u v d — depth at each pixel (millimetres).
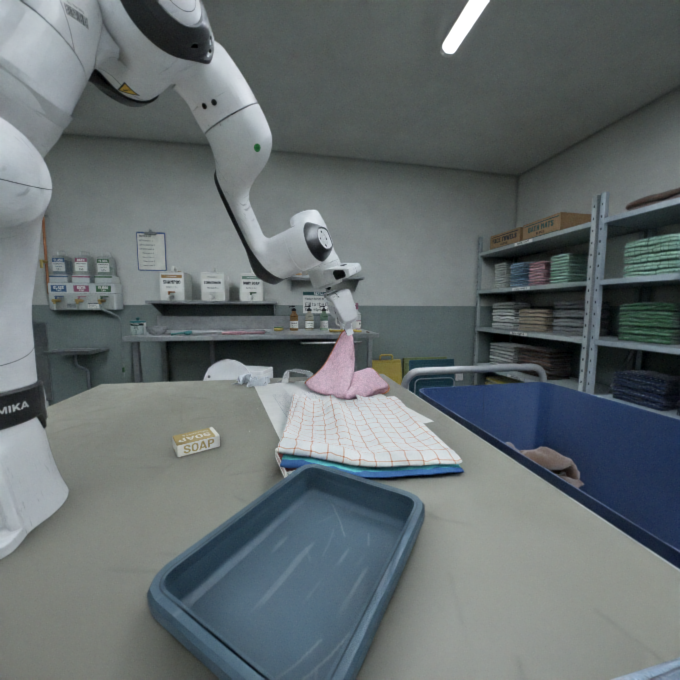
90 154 2342
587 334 1932
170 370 2614
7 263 264
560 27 1403
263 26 1422
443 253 2985
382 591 195
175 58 390
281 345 2774
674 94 1776
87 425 556
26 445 297
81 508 324
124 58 382
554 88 1811
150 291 2524
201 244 2563
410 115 2105
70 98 327
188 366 2639
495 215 3051
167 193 2475
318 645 189
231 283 2640
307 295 2770
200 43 386
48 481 318
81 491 354
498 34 1453
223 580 235
